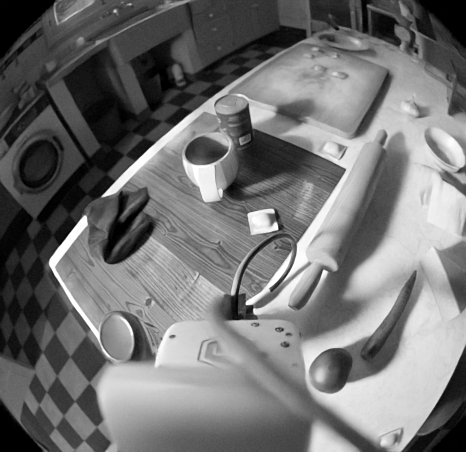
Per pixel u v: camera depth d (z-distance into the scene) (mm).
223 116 495
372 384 315
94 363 1171
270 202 493
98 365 1164
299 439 58
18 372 977
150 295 439
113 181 1779
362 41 809
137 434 59
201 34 1941
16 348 1231
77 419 987
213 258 456
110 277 467
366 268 407
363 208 410
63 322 1307
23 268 1557
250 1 2027
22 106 1133
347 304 385
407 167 490
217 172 451
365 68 674
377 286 389
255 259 444
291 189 500
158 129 1980
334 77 650
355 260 417
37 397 1040
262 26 2426
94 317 431
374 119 572
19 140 1206
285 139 568
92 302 446
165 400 61
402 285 380
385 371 320
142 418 60
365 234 435
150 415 60
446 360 293
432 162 487
